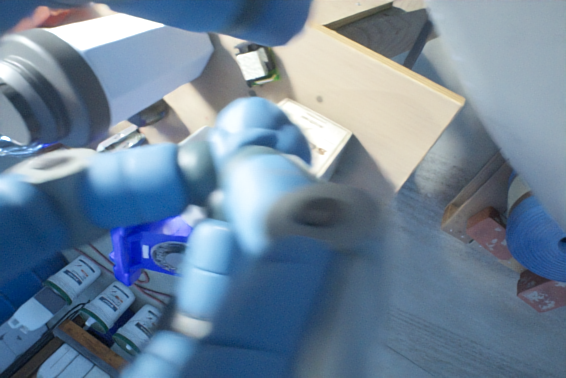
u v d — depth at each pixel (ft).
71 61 0.871
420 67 3.306
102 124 0.973
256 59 1.189
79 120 0.923
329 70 1.159
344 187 0.208
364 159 1.299
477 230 3.373
